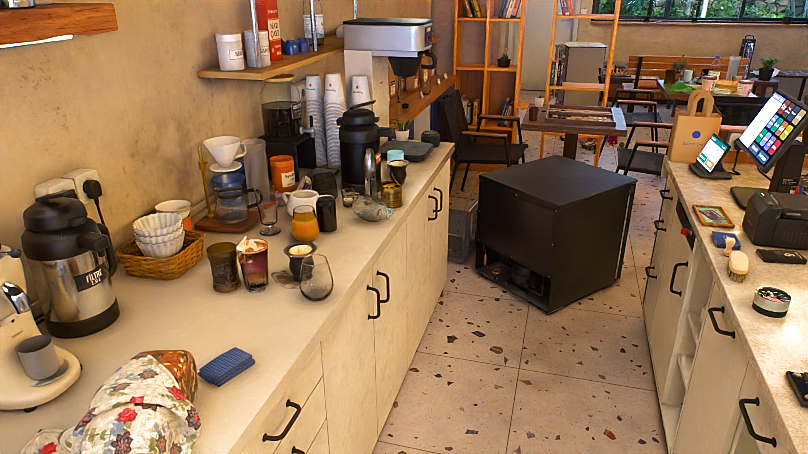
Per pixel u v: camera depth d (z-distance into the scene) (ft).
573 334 9.529
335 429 5.424
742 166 8.238
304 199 6.427
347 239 6.073
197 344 4.376
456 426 7.622
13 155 4.455
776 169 6.813
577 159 18.317
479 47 16.723
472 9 15.869
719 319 5.421
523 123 12.696
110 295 4.600
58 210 4.168
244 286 5.178
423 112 13.380
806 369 4.064
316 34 8.521
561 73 15.618
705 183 7.595
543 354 9.038
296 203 6.433
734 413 4.776
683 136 8.283
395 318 7.177
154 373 3.422
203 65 6.632
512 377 8.532
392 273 6.812
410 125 11.568
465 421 7.705
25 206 4.602
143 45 5.674
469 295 10.690
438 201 9.015
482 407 7.950
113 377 3.422
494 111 17.175
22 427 3.589
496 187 10.291
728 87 15.687
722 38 25.263
